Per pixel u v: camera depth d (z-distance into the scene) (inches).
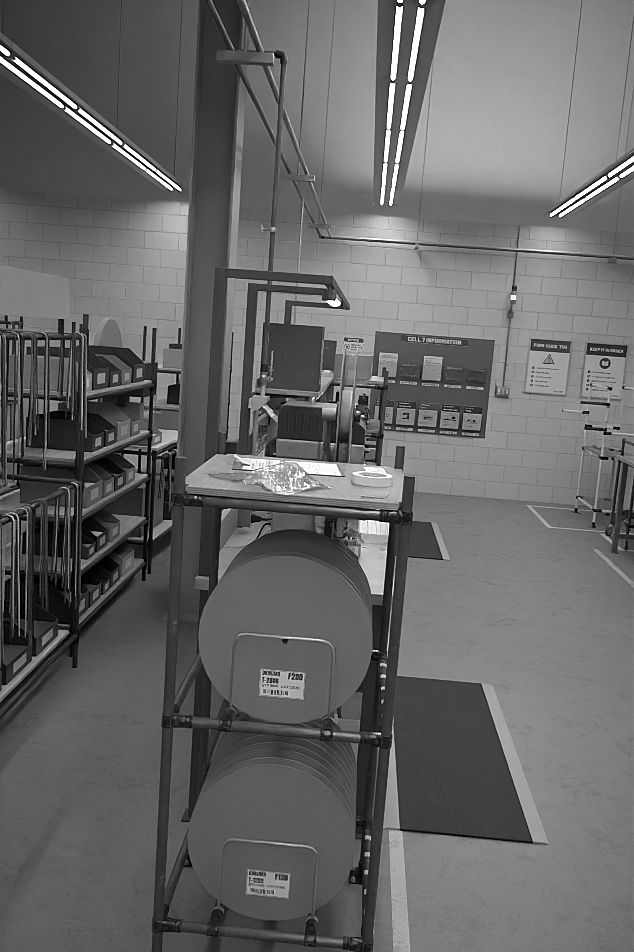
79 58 403.94
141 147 408.47
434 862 122.05
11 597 139.88
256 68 400.33
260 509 85.59
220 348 117.62
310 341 156.59
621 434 362.29
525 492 420.04
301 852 95.44
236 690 93.00
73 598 183.99
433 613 234.76
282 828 95.13
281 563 90.61
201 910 108.38
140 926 104.70
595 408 412.17
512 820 133.68
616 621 239.79
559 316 406.66
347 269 408.70
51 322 420.13
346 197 406.82
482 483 420.52
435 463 420.30
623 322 405.48
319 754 101.48
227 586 91.30
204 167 201.21
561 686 190.03
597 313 405.51
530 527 358.91
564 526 366.25
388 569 110.37
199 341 207.35
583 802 141.45
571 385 411.16
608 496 418.14
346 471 102.72
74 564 171.32
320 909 110.25
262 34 397.95
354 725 150.95
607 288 403.56
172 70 402.49
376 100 222.87
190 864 117.14
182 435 209.19
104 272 415.11
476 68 395.14
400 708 171.43
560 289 404.78
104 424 208.38
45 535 153.42
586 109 395.22
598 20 389.29
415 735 160.20
